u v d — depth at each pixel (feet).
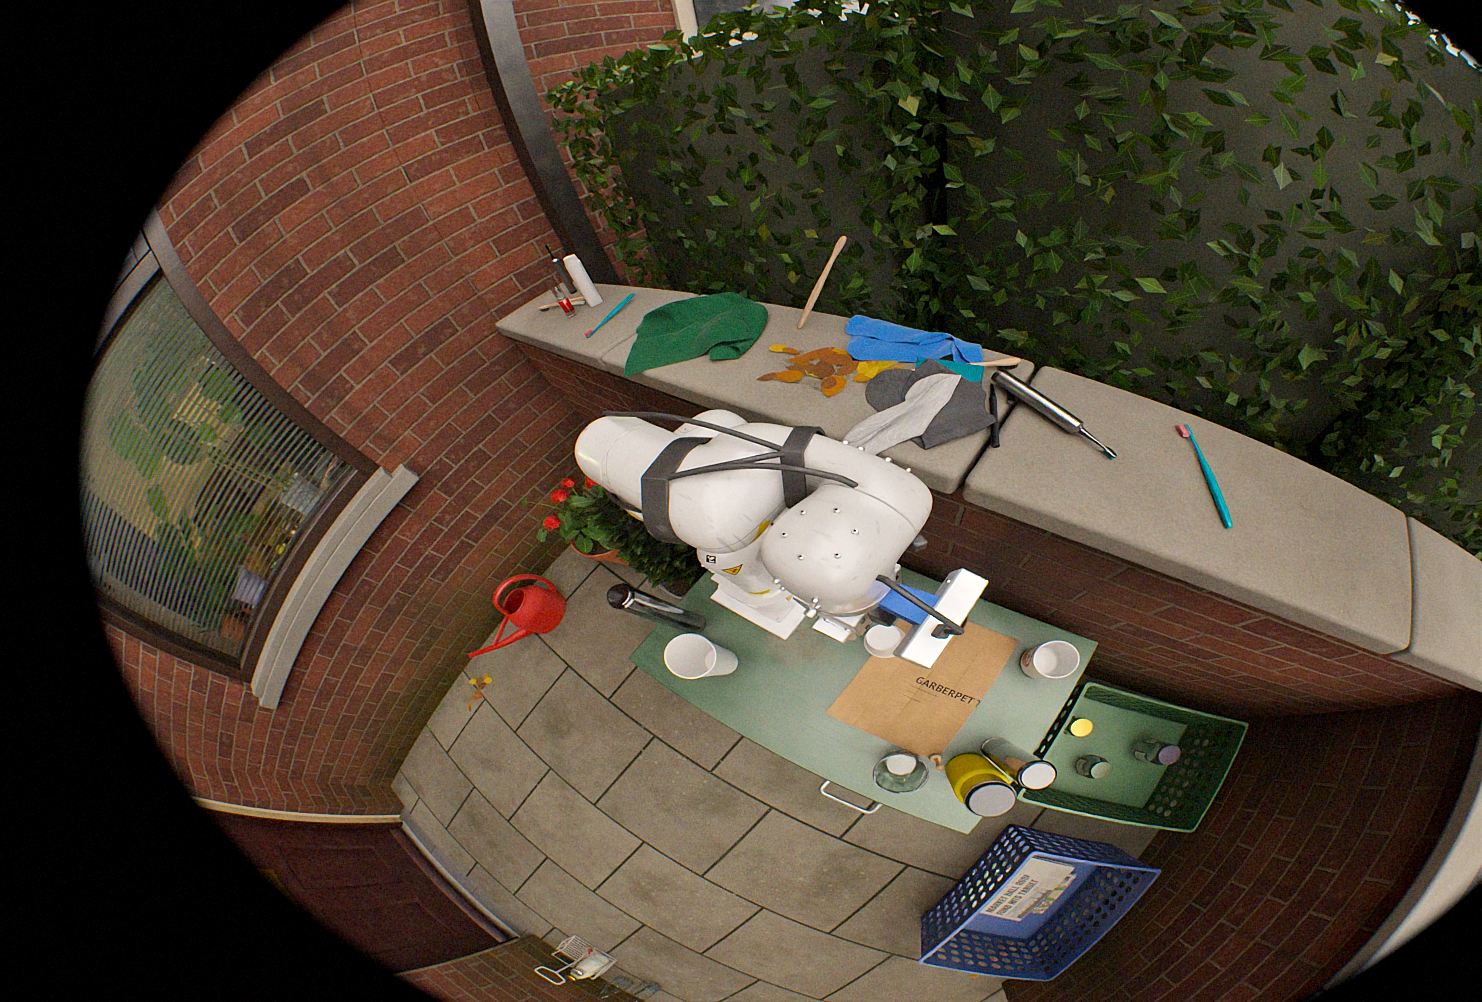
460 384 2.898
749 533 0.943
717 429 0.920
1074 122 1.056
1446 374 0.762
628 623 4.293
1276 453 1.442
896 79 1.047
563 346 2.364
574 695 3.681
